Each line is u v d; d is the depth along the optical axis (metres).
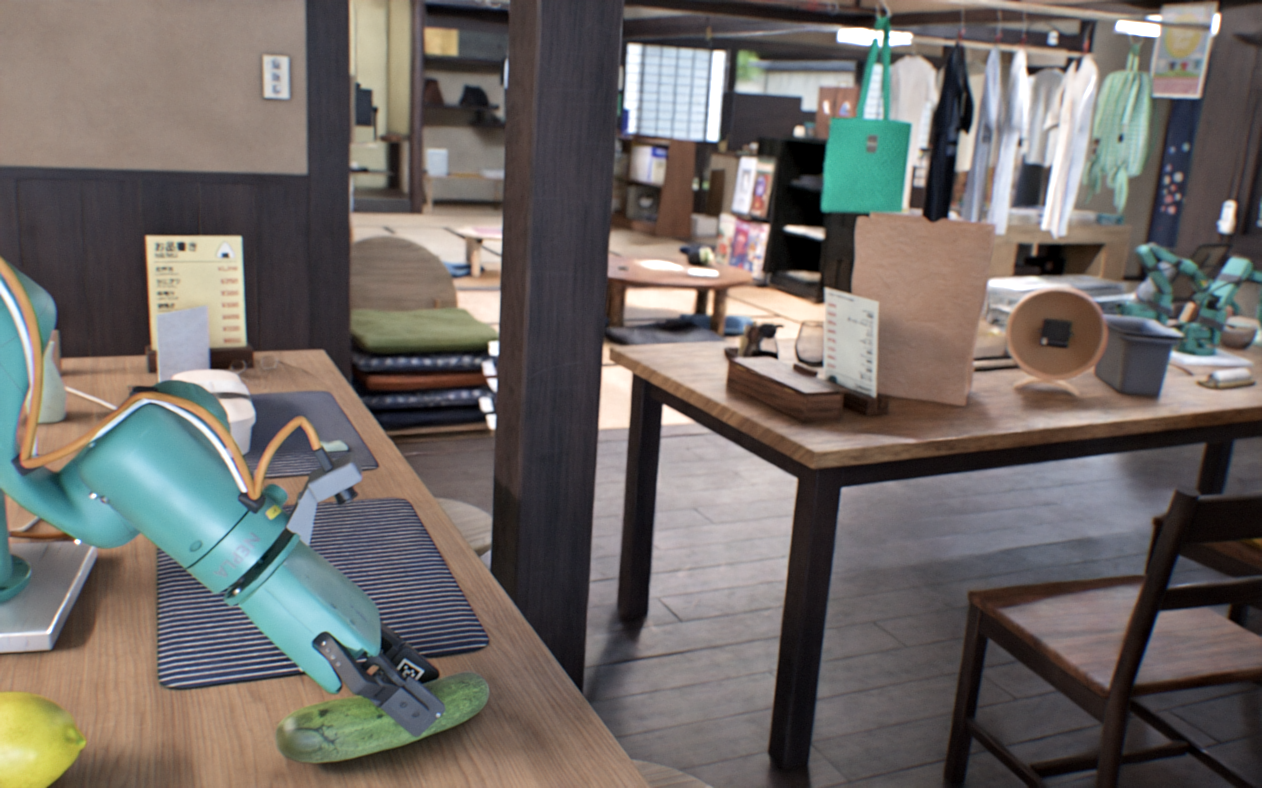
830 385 2.092
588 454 1.720
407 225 9.655
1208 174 5.040
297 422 0.799
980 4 4.382
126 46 3.087
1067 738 2.273
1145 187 8.796
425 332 3.911
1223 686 2.526
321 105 3.327
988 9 6.243
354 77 3.355
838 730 2.249
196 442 0.789
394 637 0.886
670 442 4.055
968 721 2.046
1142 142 4.750
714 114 11.564
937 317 2.215
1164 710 2.410
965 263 2.173
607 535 3.167
